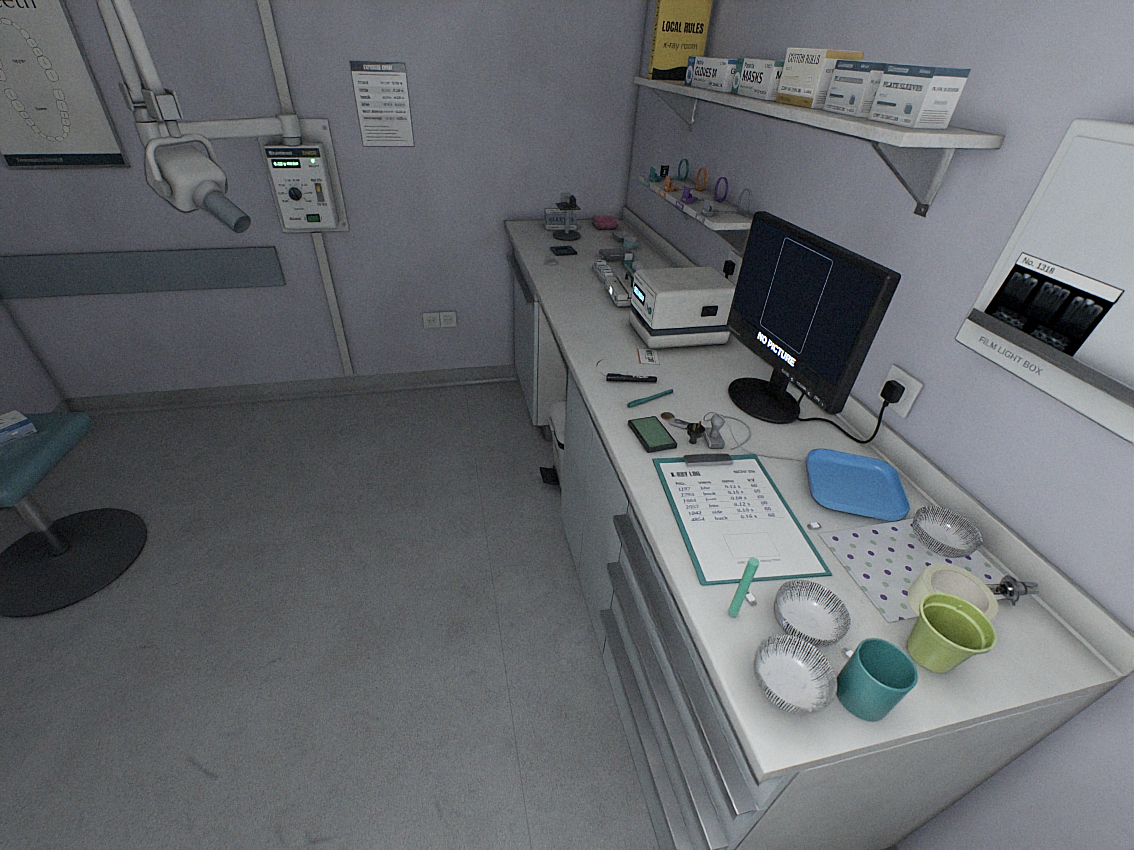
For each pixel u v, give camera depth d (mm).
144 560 1911
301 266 2406
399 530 2079
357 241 2394
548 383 2374
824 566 886
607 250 2130
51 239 2128
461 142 2245
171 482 2240
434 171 2290
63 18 1747
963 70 821
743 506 994
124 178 2061
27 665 1580
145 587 1820
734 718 696
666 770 1107
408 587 1868
